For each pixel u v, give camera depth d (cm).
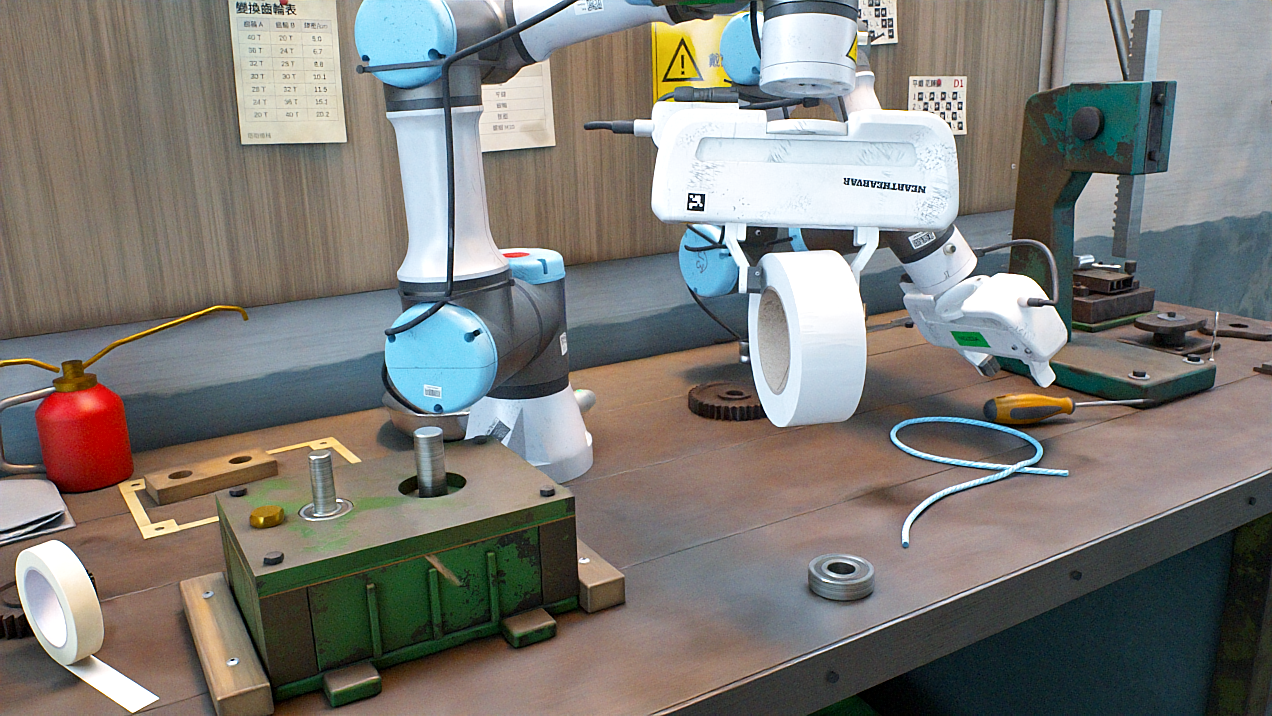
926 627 69.8
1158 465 93.2
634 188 125.5
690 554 78.5
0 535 83.7
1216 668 104.3
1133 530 81.0
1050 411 104.2
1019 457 96.2
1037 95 118.6
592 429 107.2
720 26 126.7
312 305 111.4
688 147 66.1
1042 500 86.5
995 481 90.7
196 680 63.3
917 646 69.8
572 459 93.4
